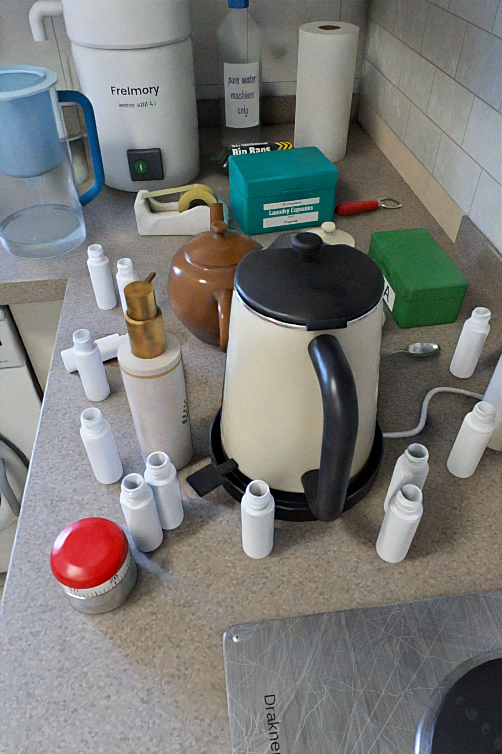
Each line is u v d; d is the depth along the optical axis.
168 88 0.903
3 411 1.012
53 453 0.571
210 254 0.619
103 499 0.529
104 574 0.414
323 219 0.913
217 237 0.630
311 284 0.401
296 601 0.456
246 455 0.491
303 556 0.485
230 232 0.647
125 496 0.439
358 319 0.391
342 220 0.937
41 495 0.533
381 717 0.387
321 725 0.383
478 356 0.628
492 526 0.507
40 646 0.430
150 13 0.820
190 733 0.387
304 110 1.057
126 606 0.453
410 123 0.991
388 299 0.739
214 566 0.479
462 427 0.513
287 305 0.388
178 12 0.850
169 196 1.006
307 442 0.455
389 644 0.423
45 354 0.957
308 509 0.495
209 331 0.651
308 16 1.139
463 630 0.430
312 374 0.410
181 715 0.395
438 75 0.868
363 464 0.516
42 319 0.904
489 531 0.503
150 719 0.393
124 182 1.000
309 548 0.491
